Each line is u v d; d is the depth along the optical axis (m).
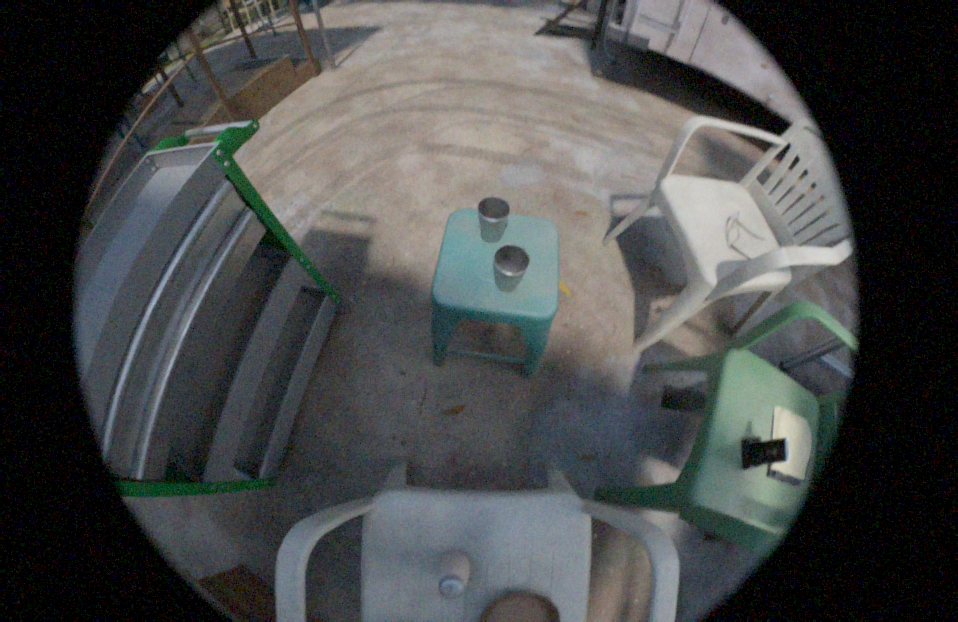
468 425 0.961
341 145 1.585
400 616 0.393
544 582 0.421
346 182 1.442
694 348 1.050
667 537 0.301
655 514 0.804
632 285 1.171
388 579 0.426
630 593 0.687
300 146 1.611
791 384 0.543
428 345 1.079
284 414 0.836
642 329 1.090
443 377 1.030
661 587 0.248
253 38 3.192
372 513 0.484
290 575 0.265
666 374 1.012
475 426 0.959
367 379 1.028
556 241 0.714
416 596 0.413
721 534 0.352
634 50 2.388
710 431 0.538
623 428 0.939
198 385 0.695
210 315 0.524
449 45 2.231
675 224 0.805
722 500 0.453
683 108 1.856
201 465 0.600
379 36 2.450
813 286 1.166
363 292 1.172
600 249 1.246
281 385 0.942
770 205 0.764
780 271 0.690
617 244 1.258
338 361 1.055
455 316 0.684
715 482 0.476
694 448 0.558
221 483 0.564
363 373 1.037
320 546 0.781
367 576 0.426
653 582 0.257
